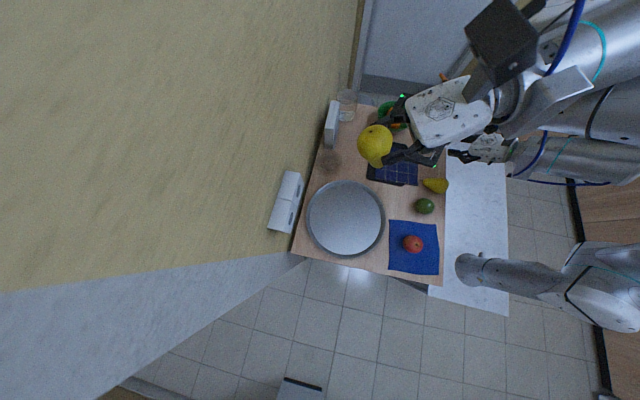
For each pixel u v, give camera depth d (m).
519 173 0.419
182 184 0.145
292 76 0.324
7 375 0.070
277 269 0.530
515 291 0.488
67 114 0.074
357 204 0.629
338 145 0.705
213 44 0.142
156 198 0.125
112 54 0.084
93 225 0.092
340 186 0.650
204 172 0.167
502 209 0.777
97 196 0.091
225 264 0.238
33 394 0.078
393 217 0.615
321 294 1.218
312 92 0.489
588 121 0.221
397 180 0.644
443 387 1.043
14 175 0.064
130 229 0.111
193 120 0.141
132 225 0.112
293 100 0.359
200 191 0.167
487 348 1.100
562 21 0.188
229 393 1.050
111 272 0.105
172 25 0.108
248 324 1.167
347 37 0.943
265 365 1.095
